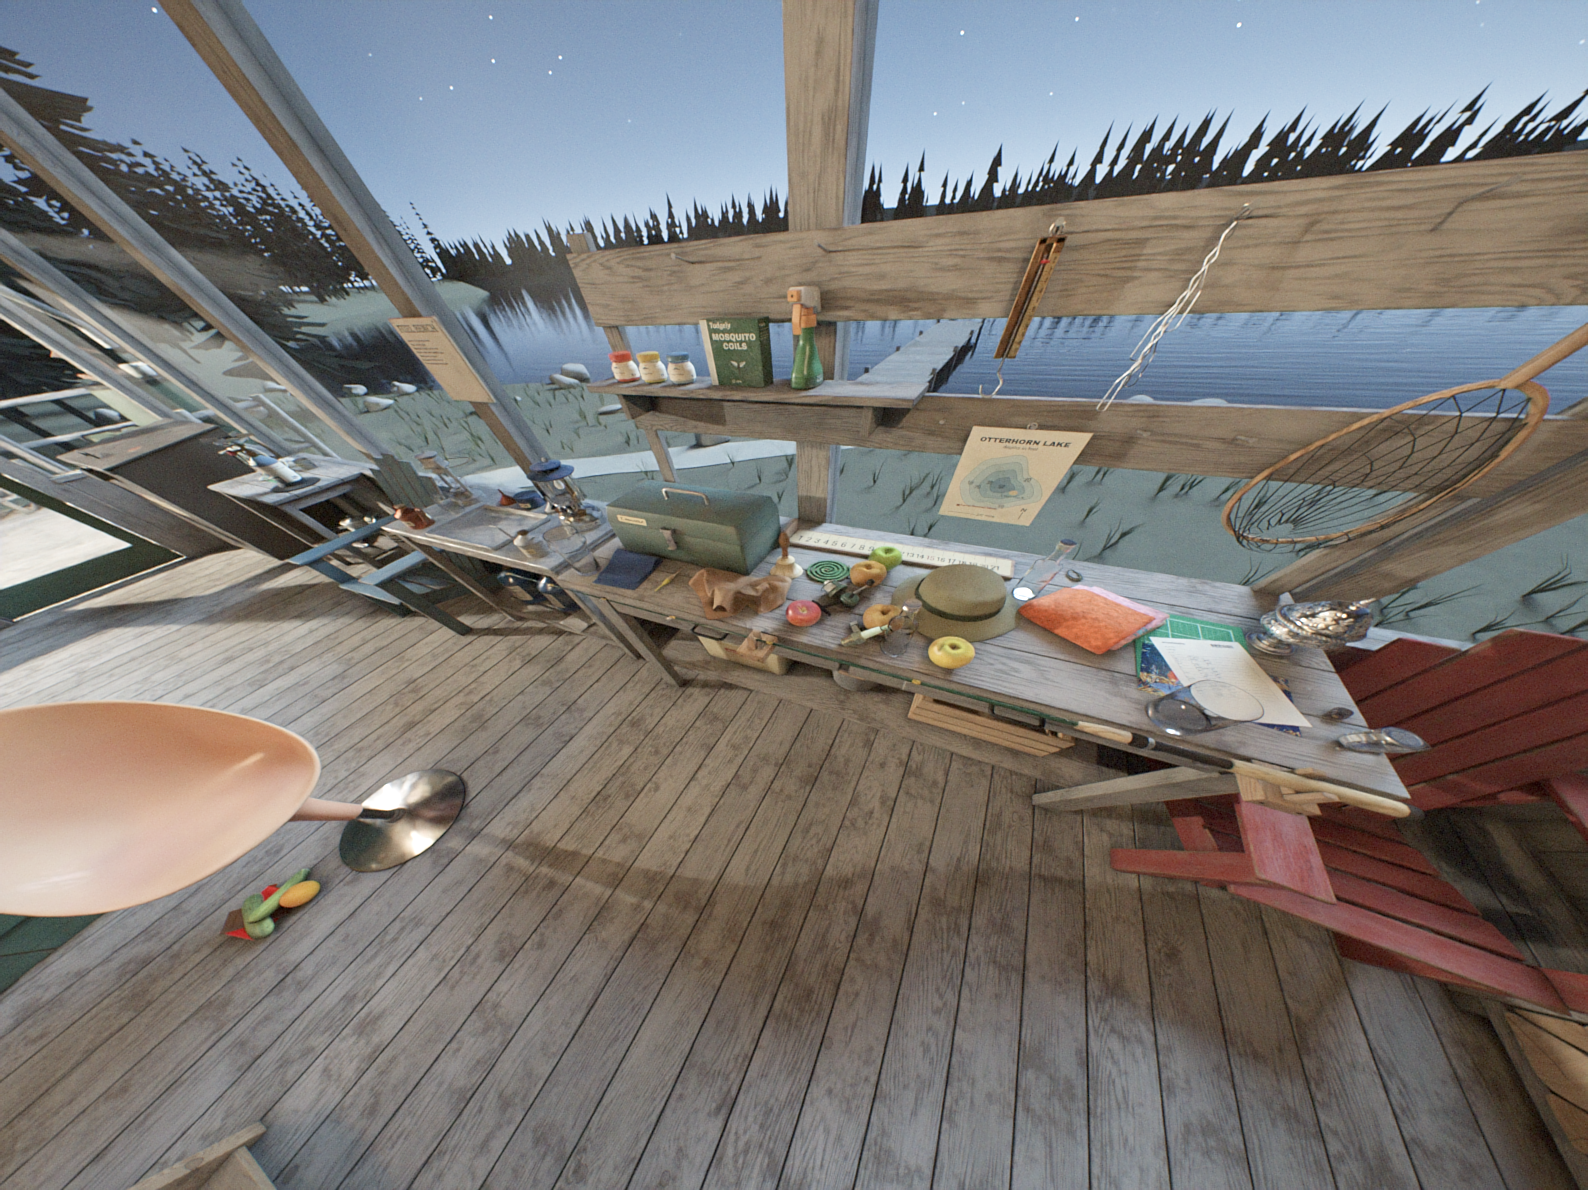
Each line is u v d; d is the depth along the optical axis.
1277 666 0.676
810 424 0.836
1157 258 0.476
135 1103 0.908
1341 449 0.563
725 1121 0.839
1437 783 0.882
